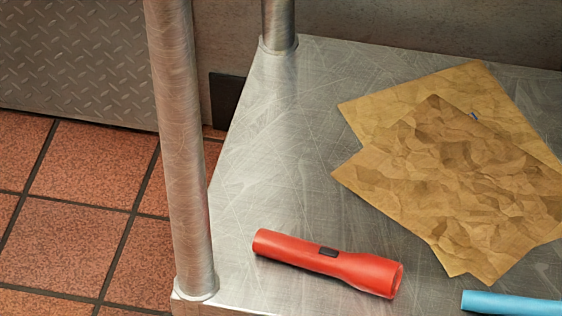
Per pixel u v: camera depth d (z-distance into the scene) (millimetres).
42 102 1932
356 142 1614
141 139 1948
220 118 1935
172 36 1168
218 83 1879
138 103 1890
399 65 1692
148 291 1785
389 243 1522
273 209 1553
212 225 1539
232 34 1810
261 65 1694
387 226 1537
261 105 1652
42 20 1800
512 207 1549
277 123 1634
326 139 1618
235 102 1902
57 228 1850
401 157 1596
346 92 1664
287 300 1475
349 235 1529
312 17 1755
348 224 1539
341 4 1726
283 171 1588
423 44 1750
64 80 1885
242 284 1489
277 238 1487
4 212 1868
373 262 1454
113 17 1767
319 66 1692
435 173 1581
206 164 1919
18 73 1894
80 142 1946
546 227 1532
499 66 1690
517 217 1541
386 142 1610
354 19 1742
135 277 1799
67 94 1907
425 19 1716
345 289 1484
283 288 1485
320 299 1476
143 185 1899
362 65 1693
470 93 1661
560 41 1696
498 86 1666
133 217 1865
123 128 1961
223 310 1475
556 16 1666
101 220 1858
